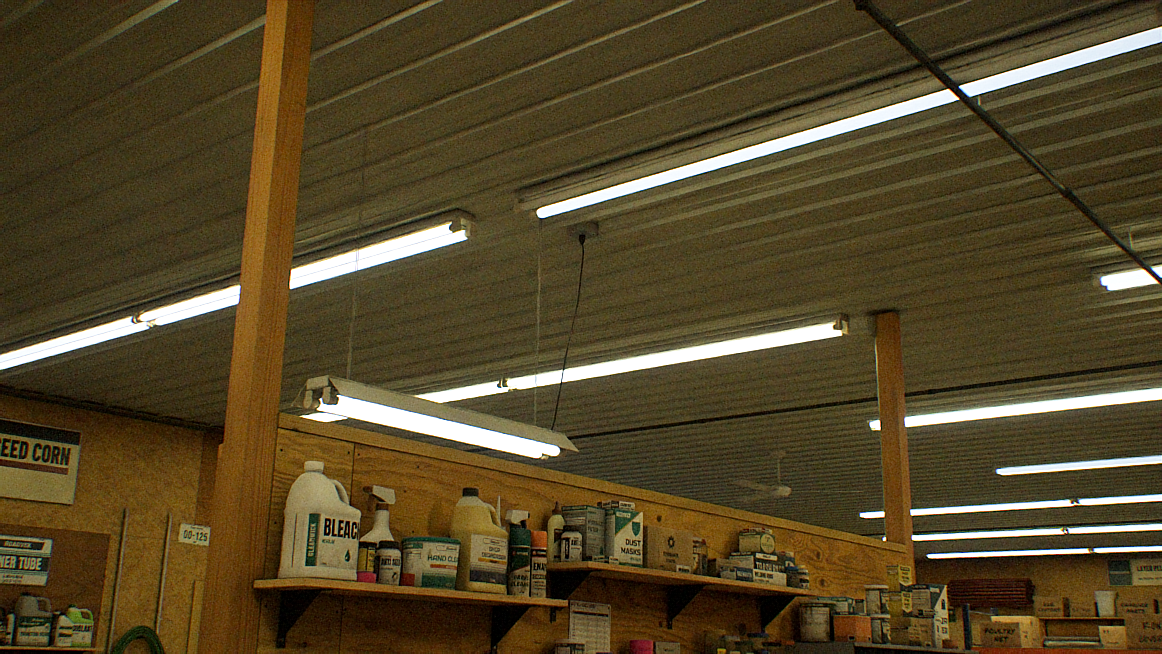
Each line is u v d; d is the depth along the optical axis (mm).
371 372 7866
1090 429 9094
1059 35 3498
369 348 7227
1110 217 4961
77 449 8851
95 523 8887
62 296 6385
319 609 3094
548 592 3797
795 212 4941
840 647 4727
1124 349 6872
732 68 3802
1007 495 12562
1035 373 7534
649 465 11307
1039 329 6516
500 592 3417
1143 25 3341
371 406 3994
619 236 5249
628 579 4094
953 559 19503
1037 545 17157
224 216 5161
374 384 8179
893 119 4129
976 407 8350
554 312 6469
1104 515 13867
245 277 3166
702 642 4422
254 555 2967
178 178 4769
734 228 5124
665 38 3630
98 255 5719
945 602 5734
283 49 3296
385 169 4640
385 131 4308
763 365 7482
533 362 7551
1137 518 14063
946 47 3633
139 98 4105
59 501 8687
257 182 3232
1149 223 5026
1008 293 5942
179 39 3708
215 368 7821
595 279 5868
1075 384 7794
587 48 3660
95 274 6004
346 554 2970
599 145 4376
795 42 3632
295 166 3263
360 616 3194
